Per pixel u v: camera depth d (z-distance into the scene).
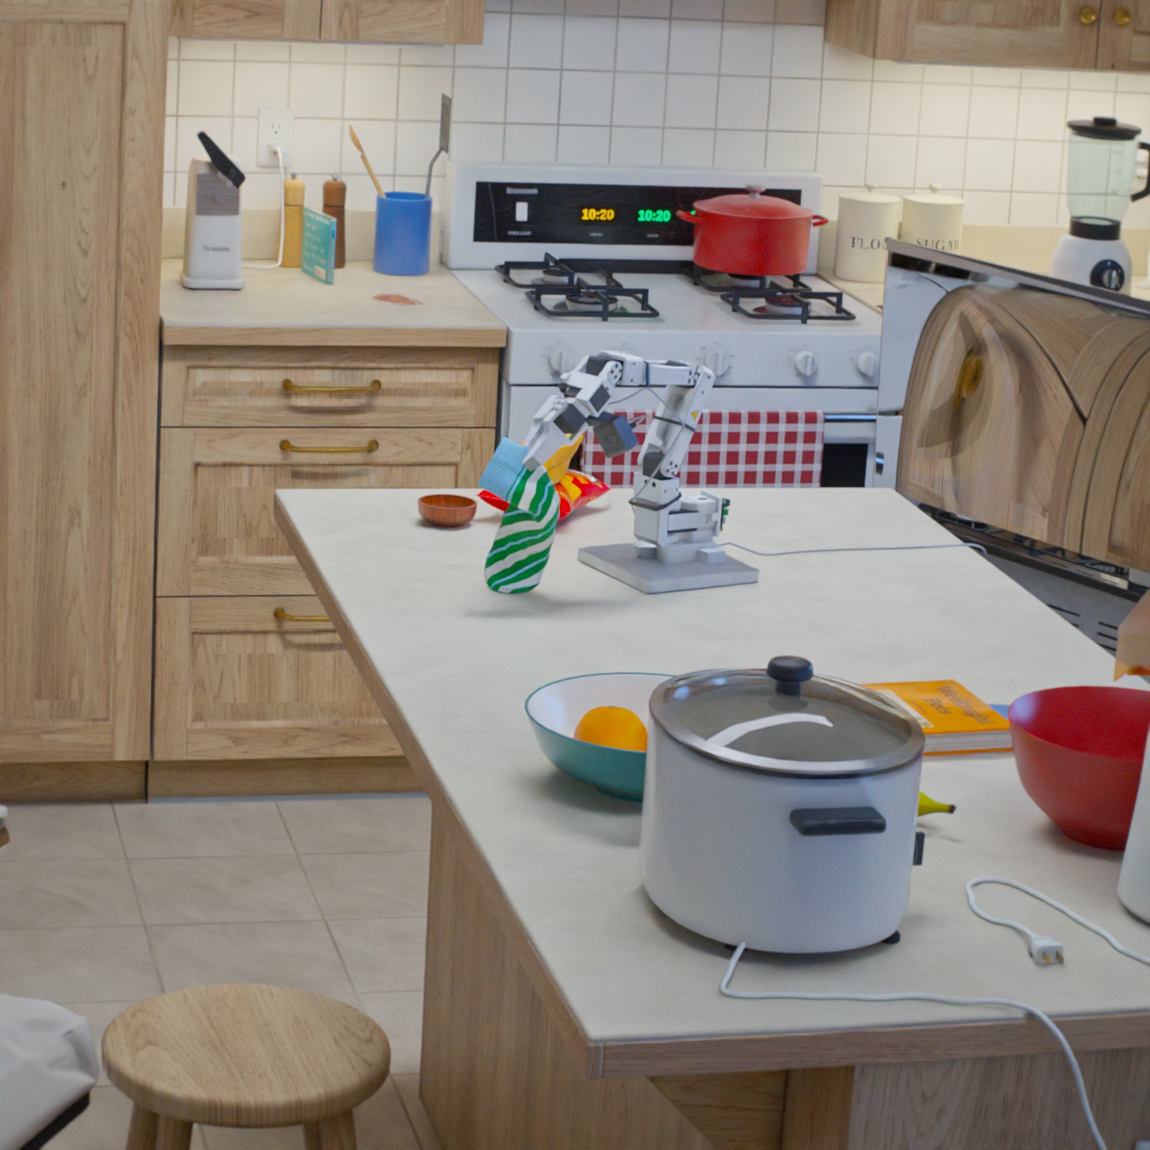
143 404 5.303
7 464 5.275
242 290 5.565
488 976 3.979
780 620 3.696
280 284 5.644
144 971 4.831
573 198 5.932
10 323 5.210
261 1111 2.975
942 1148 2.614
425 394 5.428
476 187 5.880
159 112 5.173
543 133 5.965
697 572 3.819
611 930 2.712
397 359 5.392
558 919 2.730
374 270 5.825
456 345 5.376
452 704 3.307
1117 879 2.905
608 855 2.893
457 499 4.073
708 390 3.817
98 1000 4.709
